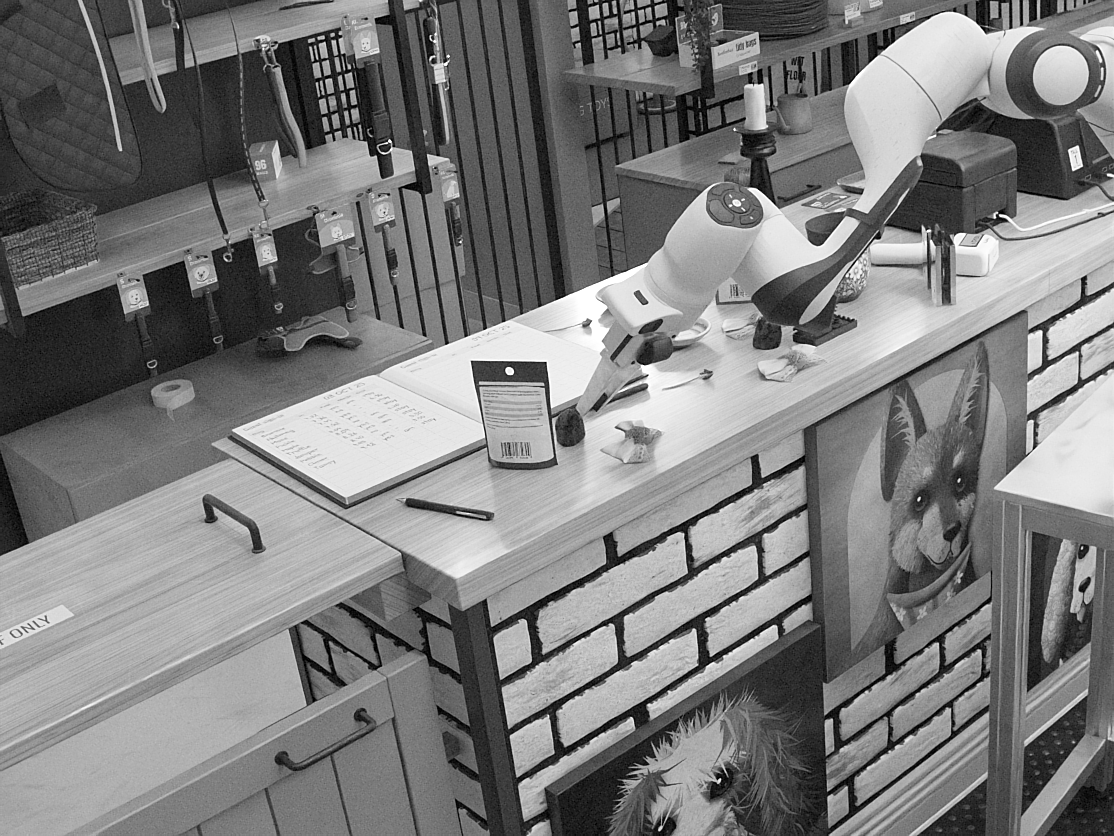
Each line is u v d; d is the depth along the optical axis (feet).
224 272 12.376
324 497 6.274
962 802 8.550
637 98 24.556
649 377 6.985
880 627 7.540
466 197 14.020
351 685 5.805
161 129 11.674
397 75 15.972
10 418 11.493
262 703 10.349
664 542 6.425
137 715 10.383
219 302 12.420
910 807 8.250
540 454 6.231
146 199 11.752
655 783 6.699
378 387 7.157
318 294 13.026
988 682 8.595
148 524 6.242
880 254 7.888
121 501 10.525
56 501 10.581
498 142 14.092
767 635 7.076
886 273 7.831
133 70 9.664
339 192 11.004
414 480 6.317
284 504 6.260
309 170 11.695
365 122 10.787
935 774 8.359
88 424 11.254
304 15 10.700
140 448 10.735
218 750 9.906
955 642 8.215
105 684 5.170
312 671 7.271
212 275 10.283
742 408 6.564
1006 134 8.664
